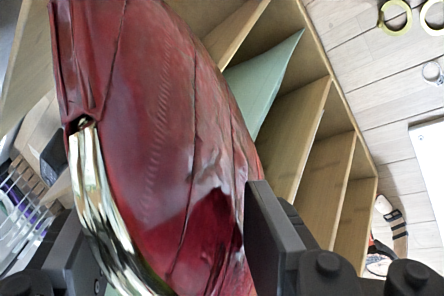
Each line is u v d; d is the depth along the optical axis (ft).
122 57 0.241
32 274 0.182
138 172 0.233
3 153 3.798
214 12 1.113
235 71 0.934
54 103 2.271
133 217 0.227
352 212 1.132
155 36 0.277
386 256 1.072
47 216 3.979
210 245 0.292
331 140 1.149
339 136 1.132
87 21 0.229
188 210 0.267
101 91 0.225
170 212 0.250
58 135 2.384
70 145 0.225
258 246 0.283
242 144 0.420
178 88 0.285
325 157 1.106
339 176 0.992
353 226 1.087
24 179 3.541
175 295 0.260
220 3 1.080
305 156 0.822
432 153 1.001
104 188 0.215
